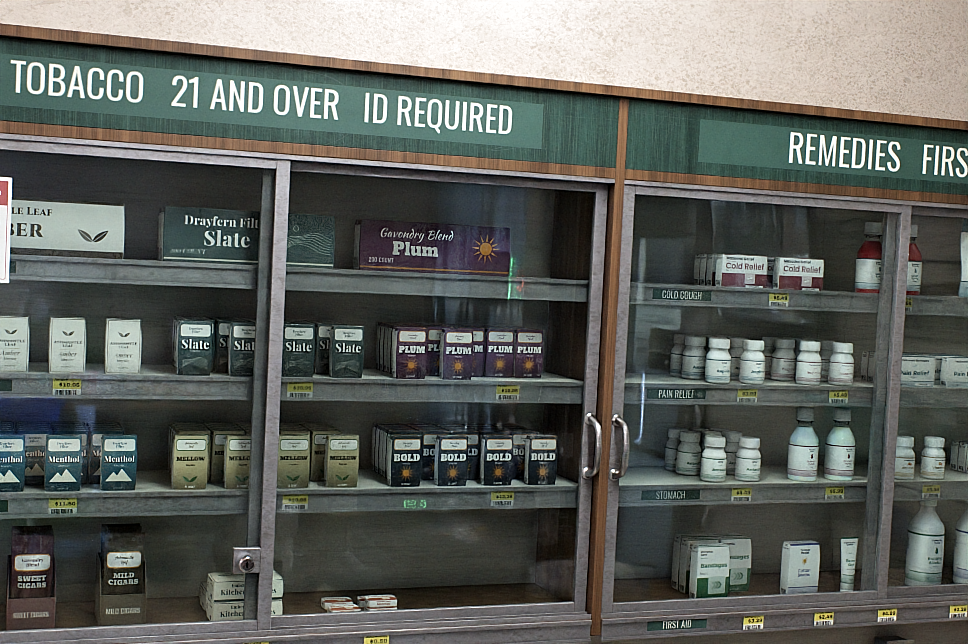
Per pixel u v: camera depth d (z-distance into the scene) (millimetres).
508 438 2329
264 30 2341
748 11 2669
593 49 2558
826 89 2742
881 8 2776
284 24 2352
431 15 2443
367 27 2404
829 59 2740
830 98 2747
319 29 2374
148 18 2272
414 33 2434
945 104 2846
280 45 2352
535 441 2347
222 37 2316
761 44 2684
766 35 2686
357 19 2396
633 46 2587
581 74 2553
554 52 2531
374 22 2407
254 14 2333
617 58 2577
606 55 2568
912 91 2815
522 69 2511
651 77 2604
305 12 2363
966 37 2854
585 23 2549
